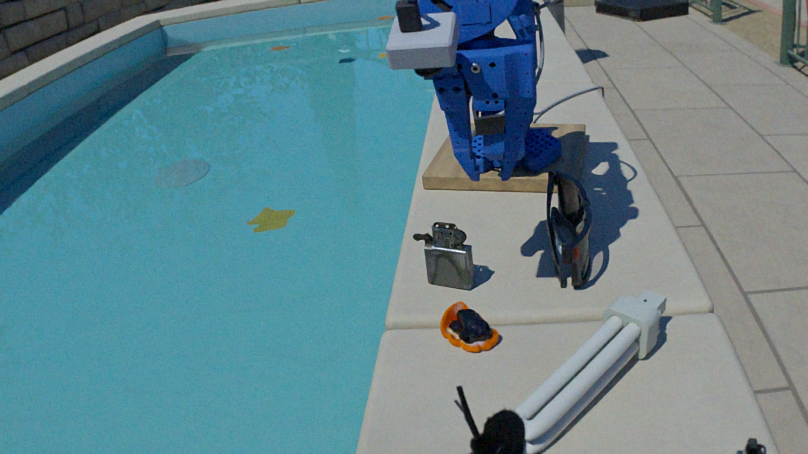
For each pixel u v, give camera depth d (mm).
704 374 373
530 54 394
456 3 388
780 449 874
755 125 2074
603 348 390
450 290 497
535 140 665
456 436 360
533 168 628
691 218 1558
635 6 3800
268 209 861
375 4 2404
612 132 750
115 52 2189
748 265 1339
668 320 427
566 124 742
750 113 2182
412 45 336
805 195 1587
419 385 404
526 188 629
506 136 432
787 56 2690
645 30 3530
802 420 915
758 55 2903
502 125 583
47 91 1795
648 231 537
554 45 1175
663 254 502
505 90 402
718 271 1335
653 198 590
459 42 400
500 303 473
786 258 1338
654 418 348
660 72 2732
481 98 409
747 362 1066
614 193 608
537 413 354
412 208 632
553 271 502
